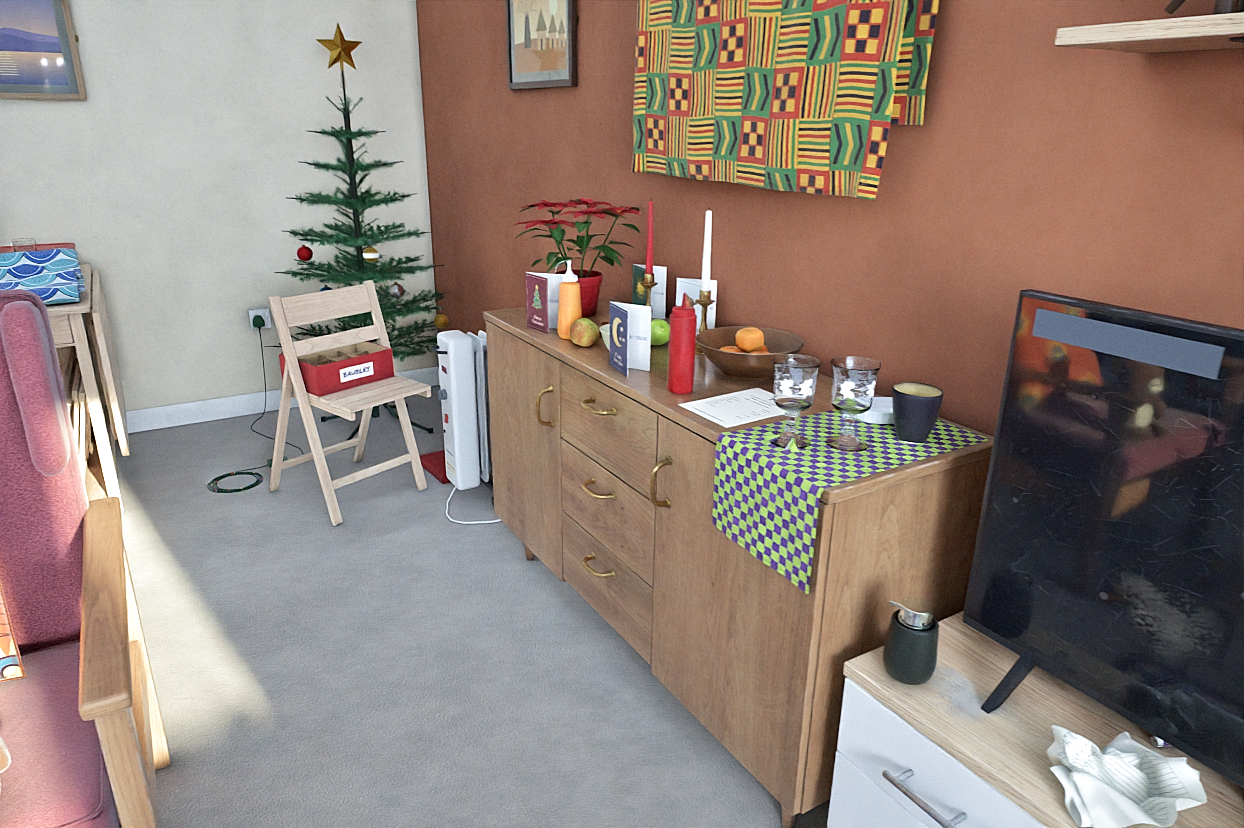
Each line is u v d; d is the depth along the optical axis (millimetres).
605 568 2002
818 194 1801
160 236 3492
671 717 1955
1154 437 1057
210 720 1930
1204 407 1001
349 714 1954
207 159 3497
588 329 2021
